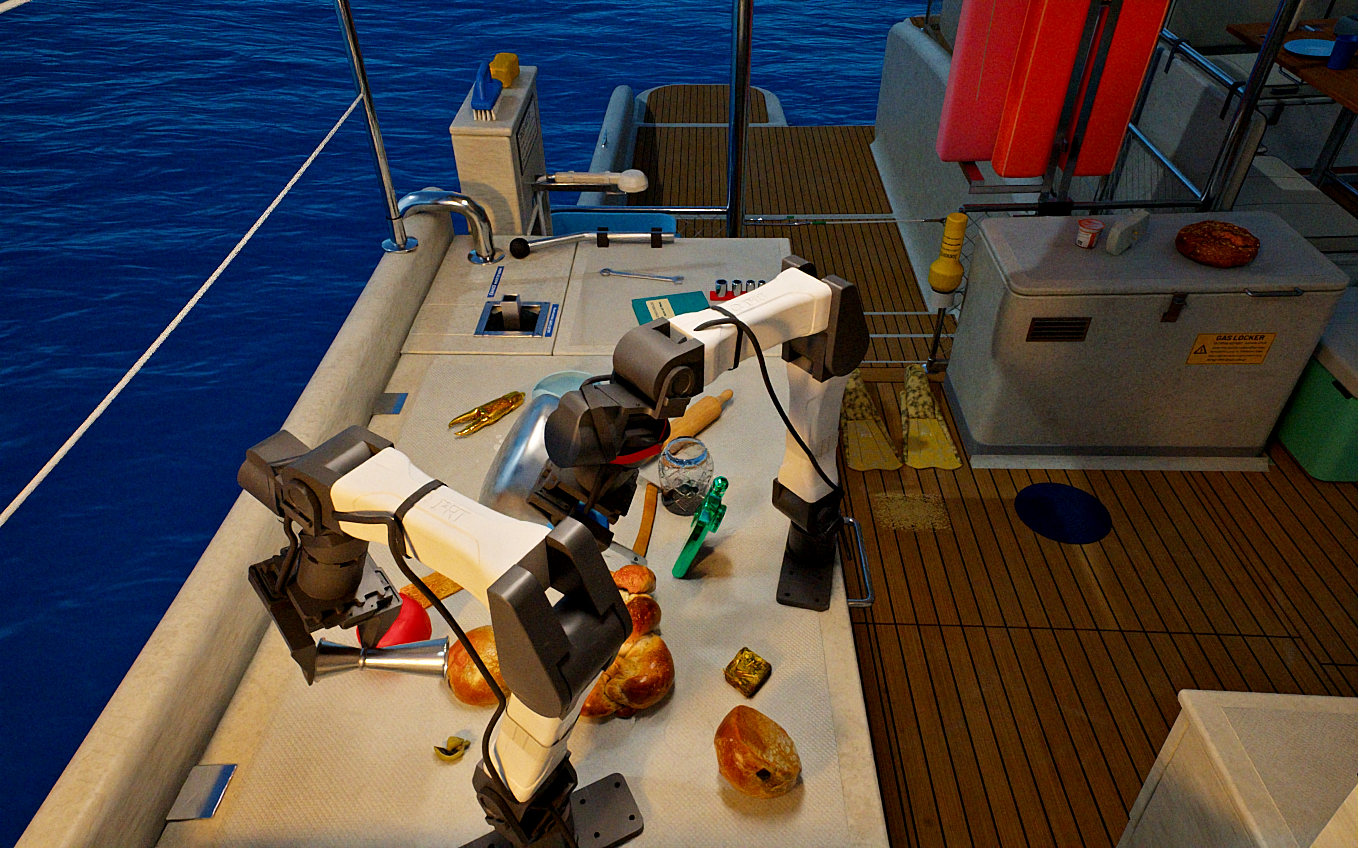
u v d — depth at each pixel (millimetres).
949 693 2254
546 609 675
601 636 717
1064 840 1982
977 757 2124
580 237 2041
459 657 1108
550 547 706
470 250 2043
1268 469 2903
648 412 885
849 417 3087
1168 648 2370
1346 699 1161
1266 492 2824
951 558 2602
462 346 1739
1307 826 1035
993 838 1981
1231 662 2341
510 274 1959
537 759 818
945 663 2322
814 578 1258
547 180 2267
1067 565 2585
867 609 2455
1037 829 1999
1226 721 1133
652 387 866
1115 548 2638
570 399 858
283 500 783
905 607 2461
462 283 1927
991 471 2895
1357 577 2565
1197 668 2325
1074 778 2090
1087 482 2856
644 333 897
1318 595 2514
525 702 720
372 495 740
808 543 1251
